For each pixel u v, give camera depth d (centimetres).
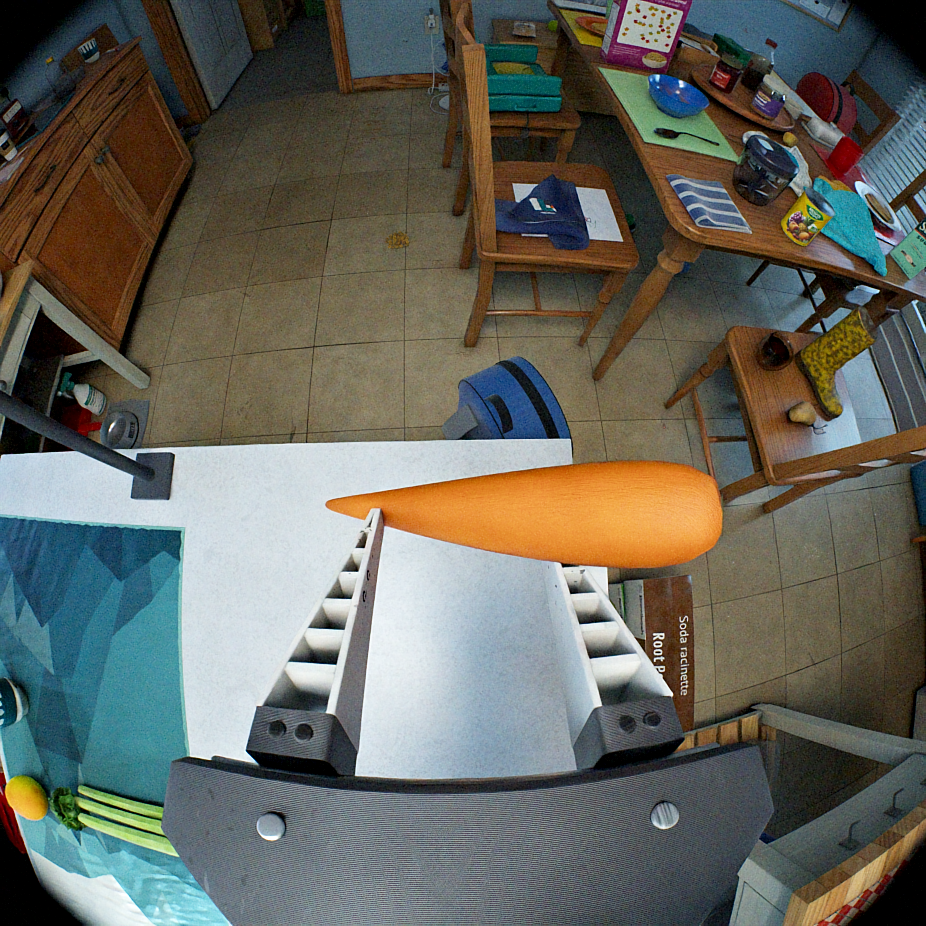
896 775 40.9
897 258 69.0
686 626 93.8
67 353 116.7
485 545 14.1
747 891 36.3
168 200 141.6
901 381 148.1
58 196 79.2
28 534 43.6
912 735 101.4
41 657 38.9
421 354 138.4
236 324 140.1
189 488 47.0
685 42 88.6
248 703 40.6
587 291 148.2
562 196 102.1
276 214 155.6
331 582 13.0
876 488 132.3
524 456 49.6
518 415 88.7
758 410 88.2
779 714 92.6
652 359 141.6
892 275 68.1
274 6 195.6
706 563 122.9
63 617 41.0
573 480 11.9
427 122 176.0
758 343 93.6
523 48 109.7
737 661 114.3
